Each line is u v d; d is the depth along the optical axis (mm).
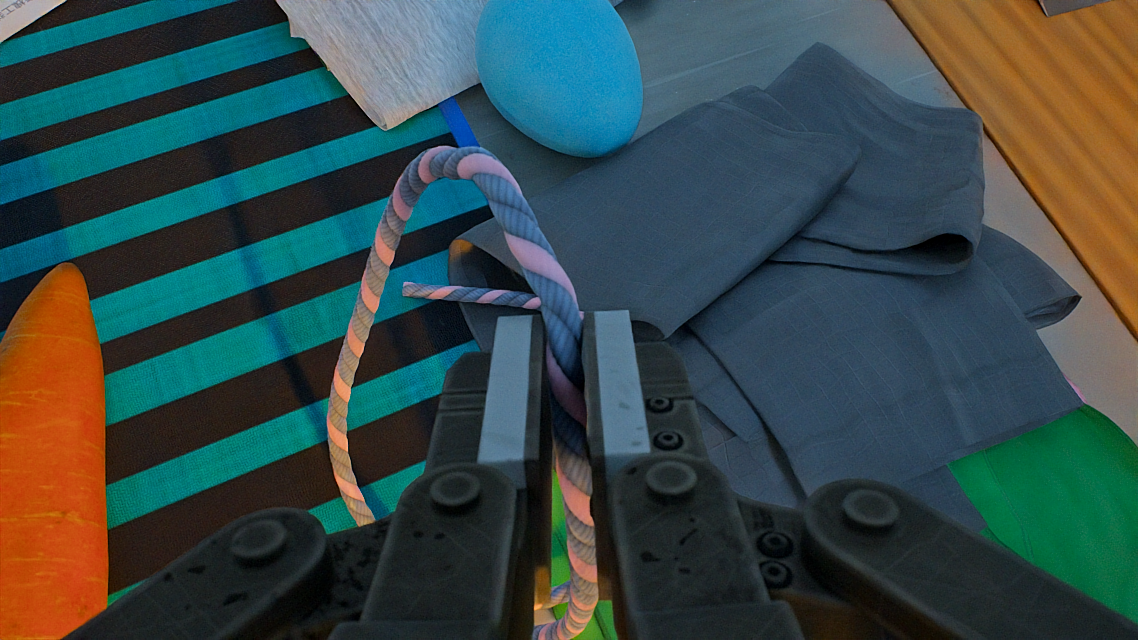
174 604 74
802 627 79
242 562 77
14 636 203
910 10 391
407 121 341
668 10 384
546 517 102
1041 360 267
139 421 278
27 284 297
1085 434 269
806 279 271
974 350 264
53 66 342
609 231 291
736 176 304
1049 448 263
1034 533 247
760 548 83
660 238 287
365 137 336
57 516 223
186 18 358
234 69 347
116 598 253
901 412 245
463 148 134
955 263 269
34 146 324
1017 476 256
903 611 70
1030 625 67
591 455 91
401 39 343
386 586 74
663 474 84
